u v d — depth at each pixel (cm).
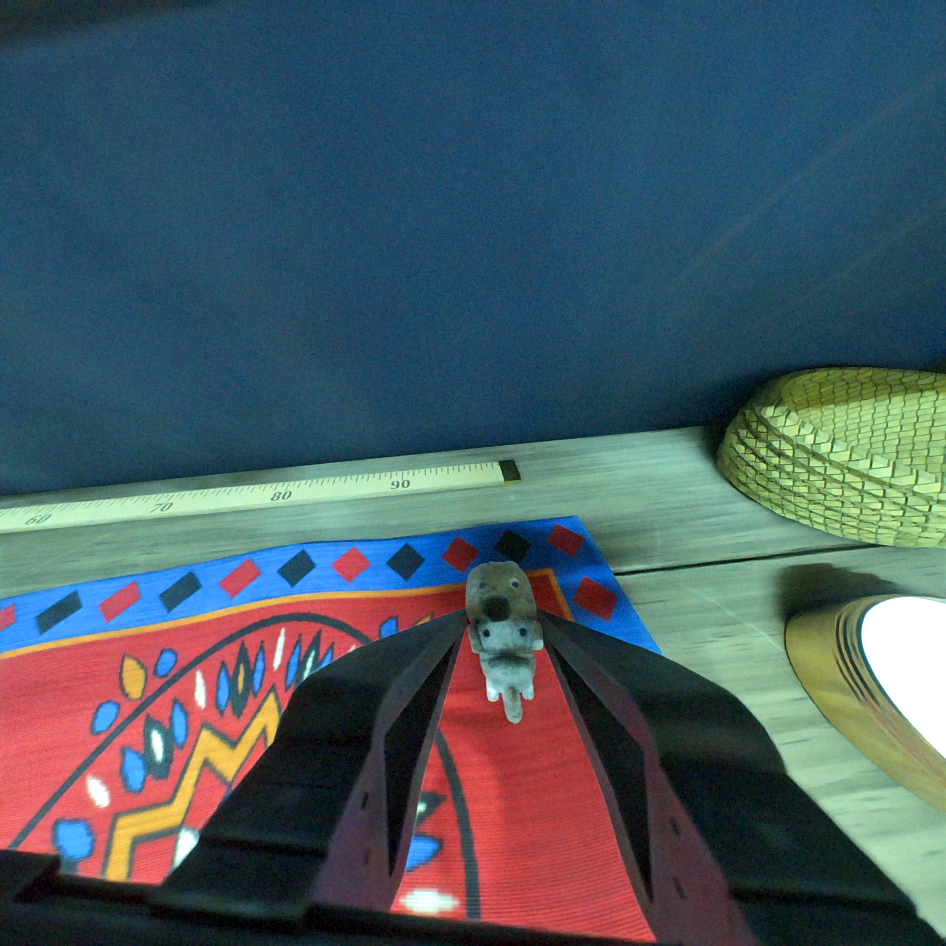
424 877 8.9
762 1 7.9
